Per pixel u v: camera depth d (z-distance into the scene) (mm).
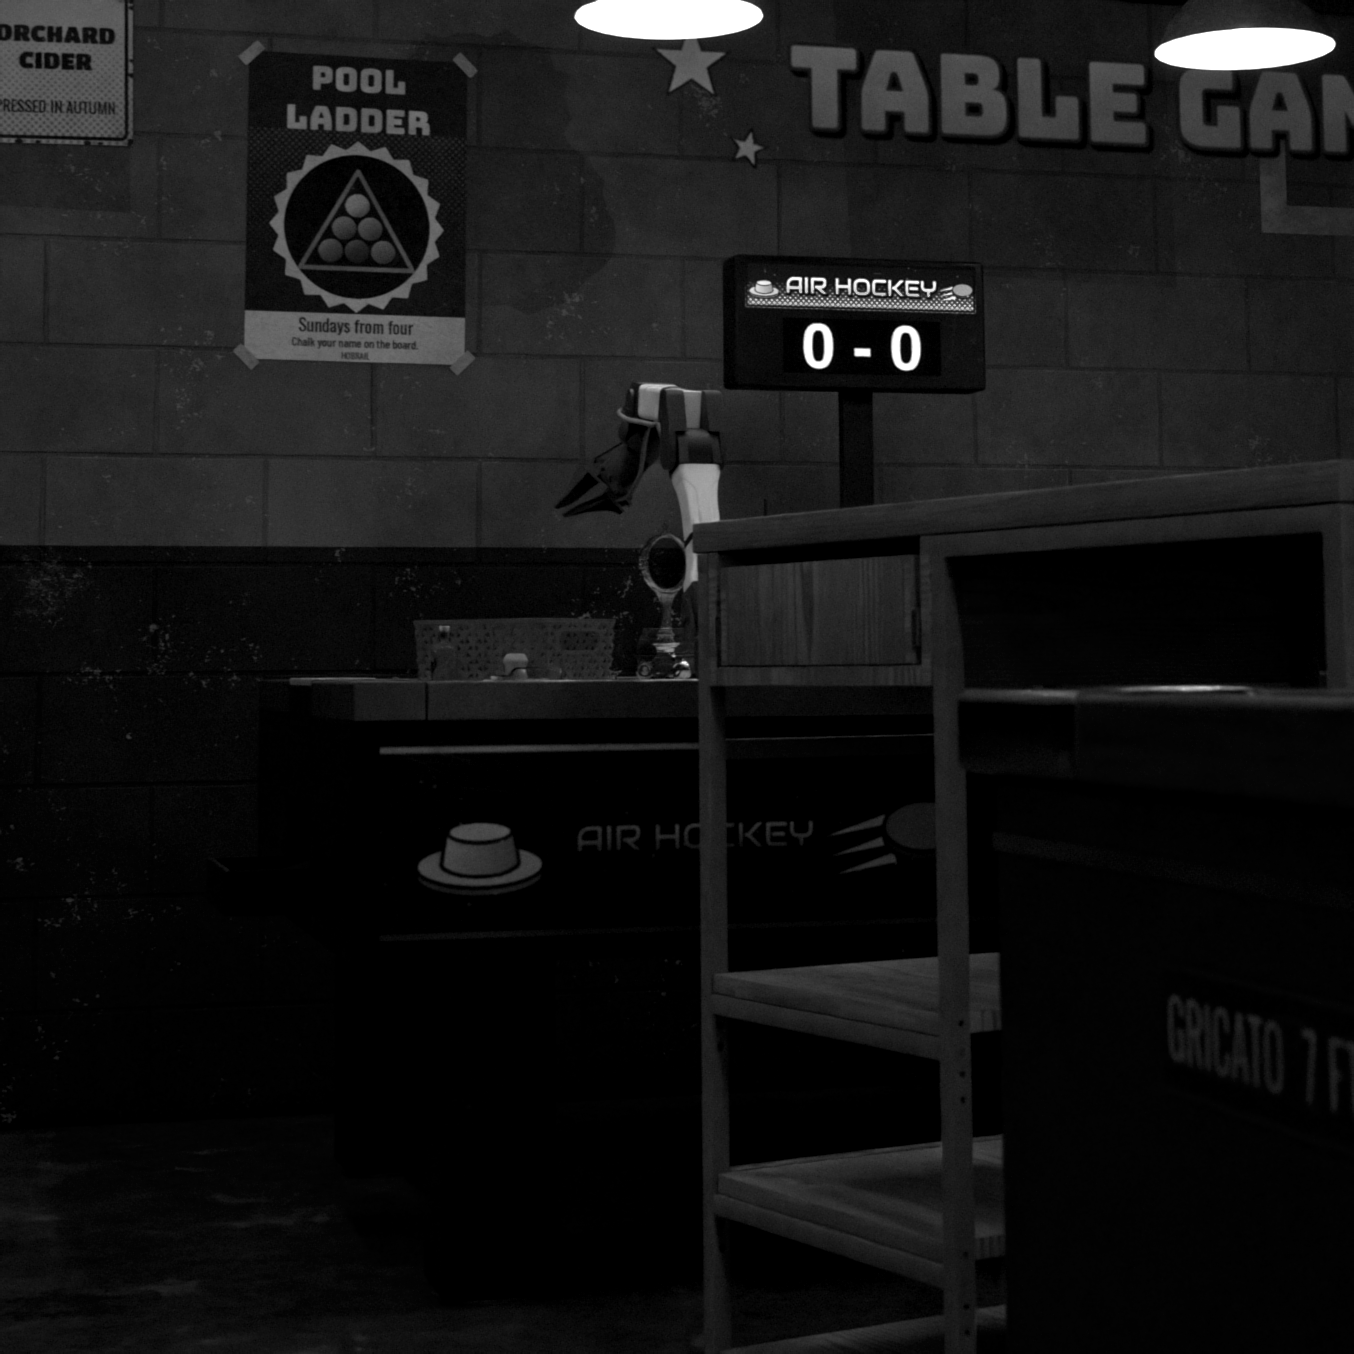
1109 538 2455
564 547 5187
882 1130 4734
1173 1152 1465
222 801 4970
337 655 5052
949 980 2632
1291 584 2928
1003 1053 1706
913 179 5453
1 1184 4298
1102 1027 1559
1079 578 2788
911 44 5482
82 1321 3389
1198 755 1400
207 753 4971
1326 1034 1303
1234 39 4653
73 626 4932
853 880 3603
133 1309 3450
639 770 3542
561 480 5199
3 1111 4814
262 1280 3609
